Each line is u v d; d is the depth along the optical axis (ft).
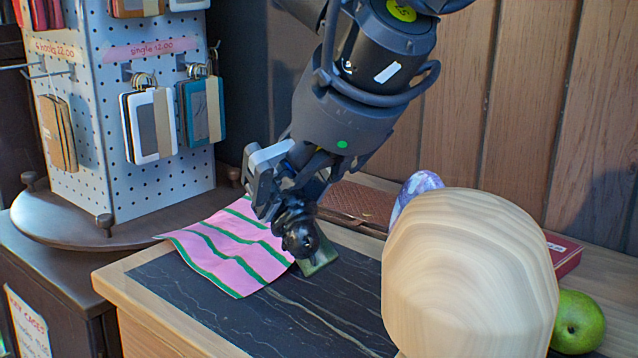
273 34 3.262
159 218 3.101
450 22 2.539
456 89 2.613
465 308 1.243
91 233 2.941
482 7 2.424
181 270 2.172
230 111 3.714
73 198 3.255
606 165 2.270
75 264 2.976
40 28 2.555
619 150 2.222
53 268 2.940
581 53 2.214
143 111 2.748
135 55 2.850
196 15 3.061
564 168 2.385
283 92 3.341
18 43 3.443
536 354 1.291
